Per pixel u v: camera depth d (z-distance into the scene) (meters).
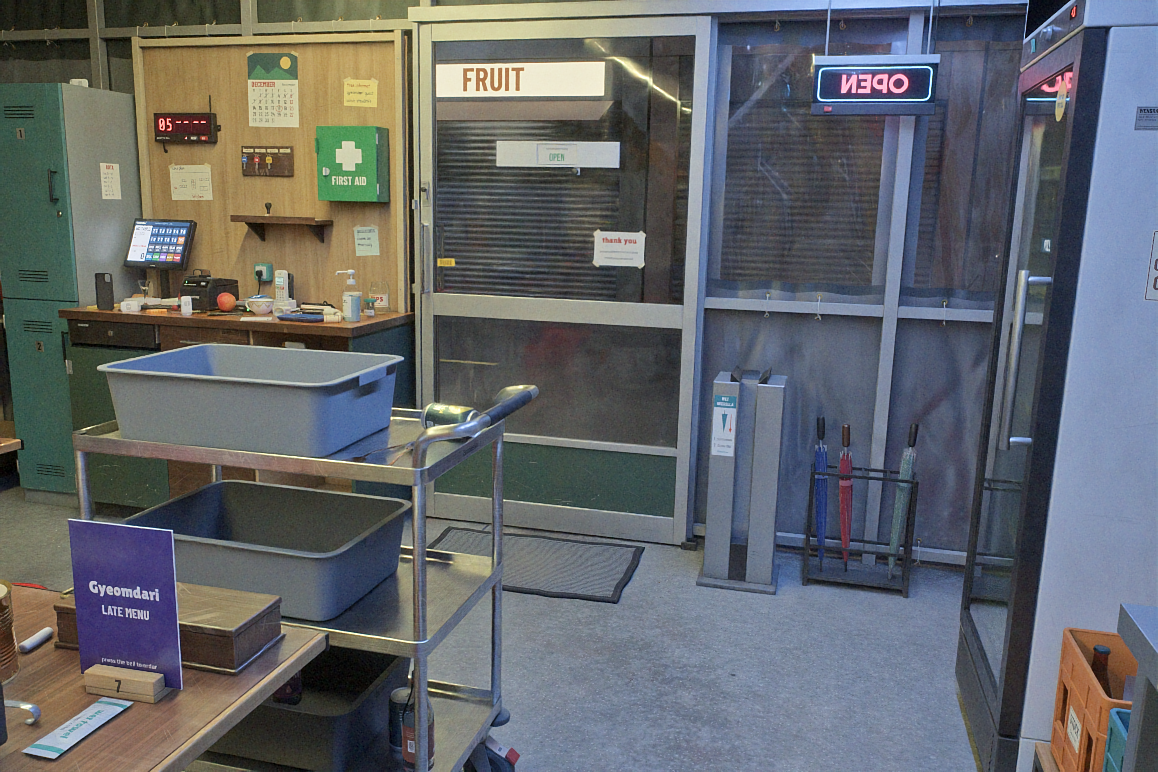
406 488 4.104
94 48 4.195
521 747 2.396
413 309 4.084
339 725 1.870
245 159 4.027
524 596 3.324
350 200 3.855
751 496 3.390
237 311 3.766
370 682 2.221
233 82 4.025
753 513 3.399
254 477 3.751
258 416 1.784
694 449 3.805
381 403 1.995
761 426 3.334
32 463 4.138
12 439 2.400
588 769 2.309
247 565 1.849
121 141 4.105
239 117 4.047
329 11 3.949
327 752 1.886
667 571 3.585
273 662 1.274
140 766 1.034
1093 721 1.724
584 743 2.420
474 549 3.746
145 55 4.112
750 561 3.435
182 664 1.251
